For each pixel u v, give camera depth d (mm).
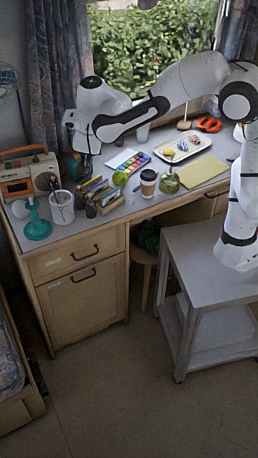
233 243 1336
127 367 1806
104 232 1419
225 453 1547
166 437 1590
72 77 1362
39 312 1531
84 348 1874
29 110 1476
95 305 1715
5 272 1979
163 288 1796
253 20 1583
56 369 1798
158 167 1597
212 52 975
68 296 1569
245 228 1280
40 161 1380
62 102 1460
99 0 1318
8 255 1915
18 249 1273
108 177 1549
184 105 1802
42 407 1590
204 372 1788
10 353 1385
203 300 1306
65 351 1863
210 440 1581
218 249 1419
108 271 1596
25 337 1915
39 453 1547
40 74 1335
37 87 1325
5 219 1377
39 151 1520
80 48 1287
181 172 1555
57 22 1222
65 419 1640
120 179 1468
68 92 1406
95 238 1416
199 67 977
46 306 1526
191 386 1742
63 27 1263
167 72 1032
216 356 1688
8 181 1388
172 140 1726
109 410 1667
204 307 1300
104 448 1560
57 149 1565
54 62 1306
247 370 1795
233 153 1671
